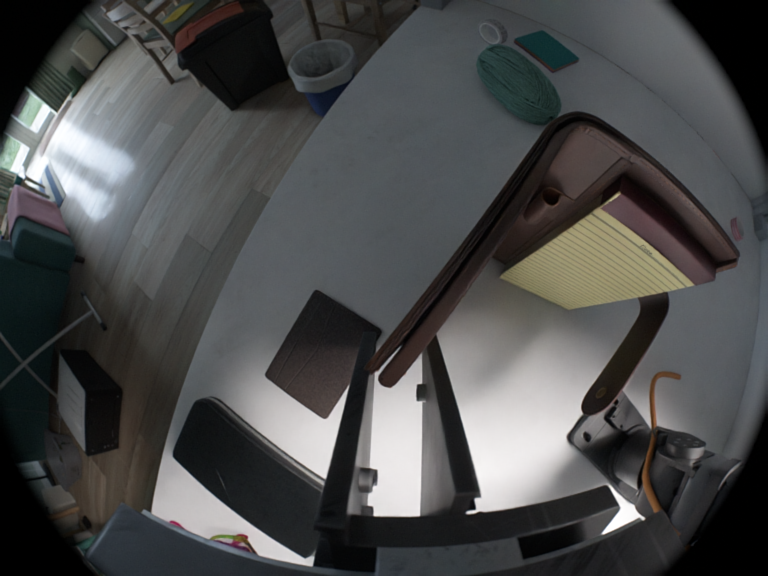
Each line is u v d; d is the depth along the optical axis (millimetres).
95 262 1258
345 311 296
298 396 288
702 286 259
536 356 277
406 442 277
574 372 270
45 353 1044
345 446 55
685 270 106
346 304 302
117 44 1720
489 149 311
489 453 267
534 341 279
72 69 1428
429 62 337
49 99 1461
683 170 283
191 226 1201
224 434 269
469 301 291
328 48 999
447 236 302
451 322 290
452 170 311
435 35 345
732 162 248
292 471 259
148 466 1065
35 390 947
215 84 1058
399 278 300
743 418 184
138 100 1433
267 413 293
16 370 642
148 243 1219
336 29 1312
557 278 223
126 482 1060
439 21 350
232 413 285
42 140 1775
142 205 1260
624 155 90
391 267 303
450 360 285
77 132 1546
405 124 324
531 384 274
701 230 87
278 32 1359
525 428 268
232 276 317
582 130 93
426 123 322
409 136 322
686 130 290
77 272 1274
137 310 1177
